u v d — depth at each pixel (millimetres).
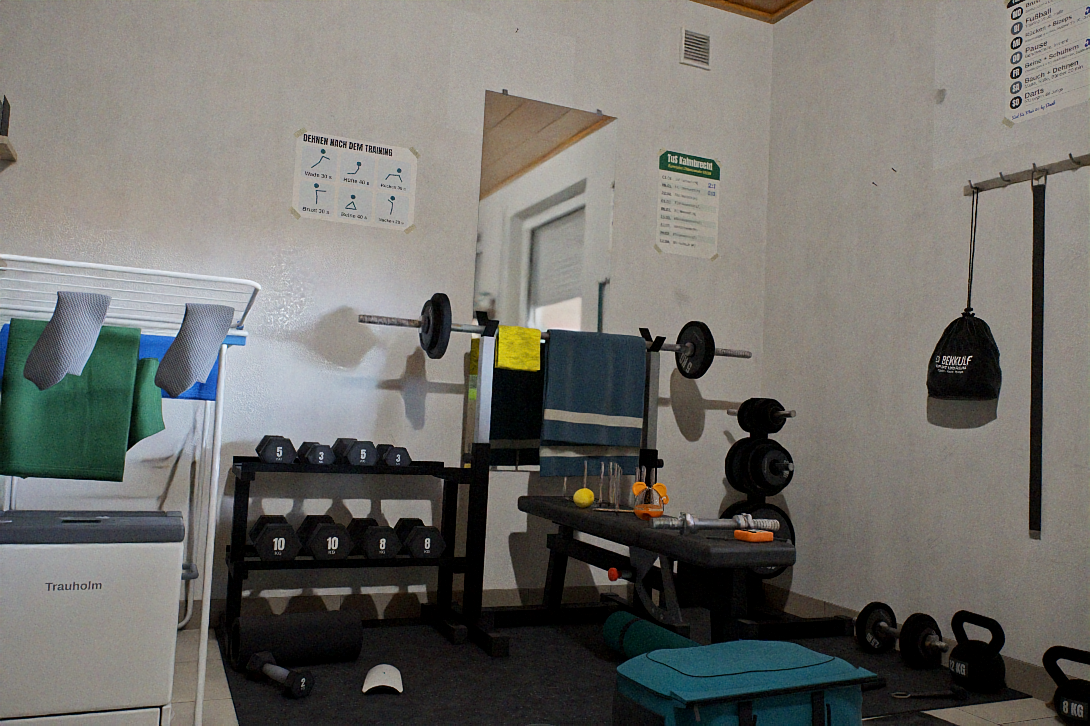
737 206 3657
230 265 2817
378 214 3023
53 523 1453
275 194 2885
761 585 3218
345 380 2952
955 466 2753
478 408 2837
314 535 2575
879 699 2339
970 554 2679
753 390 3648
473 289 3156
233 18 2855
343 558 2591
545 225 3280
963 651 2468
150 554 1490
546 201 3286
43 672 1418
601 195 3384
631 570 2428
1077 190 2452
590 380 2994
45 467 1831
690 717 1562
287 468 2524
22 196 2585
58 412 1854
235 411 2803
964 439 2730
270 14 2904
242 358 2819
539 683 2327
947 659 2715
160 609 1493
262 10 2894
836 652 2816
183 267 2758
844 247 3278
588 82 3390
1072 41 2498
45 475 1839
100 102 2682
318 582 2886
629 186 3445
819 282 3389
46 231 2606
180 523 1530
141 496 2680
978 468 2676
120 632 1466
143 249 2713
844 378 3226
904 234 3016
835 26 3416
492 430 3156
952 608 2723
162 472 2707
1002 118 2692
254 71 2875
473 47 3198
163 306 2729
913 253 2973
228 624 2561
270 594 2822
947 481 2776
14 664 1402
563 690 2277
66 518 1513
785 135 3646
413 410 3044
